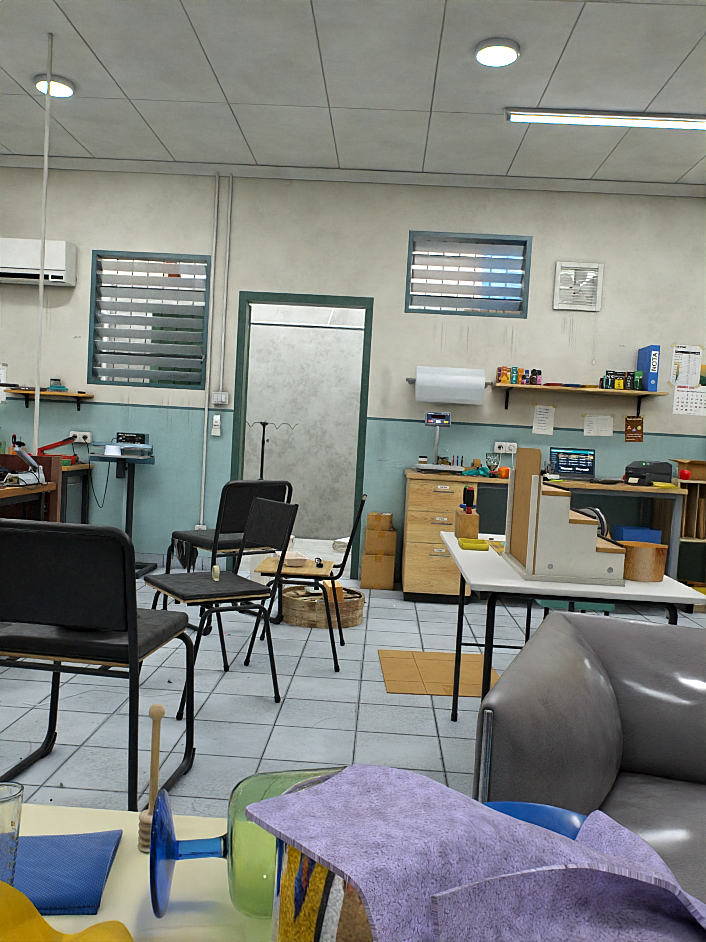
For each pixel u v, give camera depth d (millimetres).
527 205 5704
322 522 7983
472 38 3748
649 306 5702
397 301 5773
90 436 5876
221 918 516
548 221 5703
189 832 623
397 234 5750
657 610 5357
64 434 5917
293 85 4364
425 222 5738
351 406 7917
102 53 4112
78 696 3053
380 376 5803
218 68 4209
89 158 5745
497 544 2750
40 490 3826
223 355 5827
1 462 4010
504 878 399
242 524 4130
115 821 633
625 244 5689
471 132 4884
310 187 5760
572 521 2042
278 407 7947
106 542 1982
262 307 7908
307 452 7957
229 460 5876
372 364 5801
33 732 2679
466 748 2752
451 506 5097
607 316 5717
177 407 5874
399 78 4207
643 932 404
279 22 3701
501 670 3726
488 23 3606
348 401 7916
